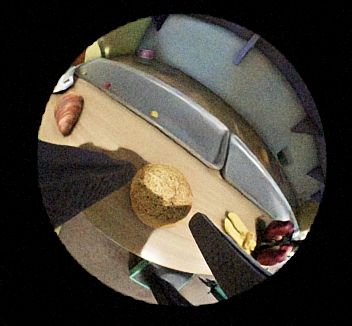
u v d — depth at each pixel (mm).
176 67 379
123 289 317
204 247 51
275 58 129
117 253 552
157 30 226
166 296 201
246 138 329
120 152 129
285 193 364
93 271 299
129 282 411
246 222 168
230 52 241
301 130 242
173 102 223
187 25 188
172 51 318
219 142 227
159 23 179
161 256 92
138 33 222
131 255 599
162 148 161
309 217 321
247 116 410
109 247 548
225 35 184
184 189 109
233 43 202
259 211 201
